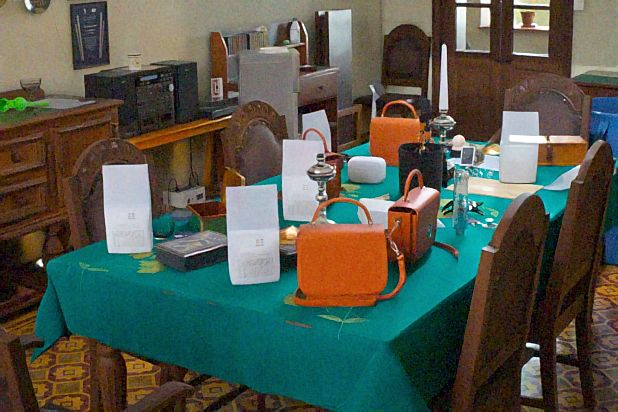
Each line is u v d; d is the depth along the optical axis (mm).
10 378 1726
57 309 2643
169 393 2022
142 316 2448
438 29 7141
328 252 2288
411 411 2072
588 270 3143
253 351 2246
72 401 3414
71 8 4690
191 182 5699
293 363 2202
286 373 2223
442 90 3472
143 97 4756
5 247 4405
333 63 6540
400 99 6967
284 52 4976
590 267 3151
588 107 4297
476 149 3648
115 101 4353
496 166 3629
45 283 4395
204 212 2968
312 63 6654
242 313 2254
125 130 4679
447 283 2392
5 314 4059
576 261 2965
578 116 4329
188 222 2932
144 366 3706
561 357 3299
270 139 3810
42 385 3543
